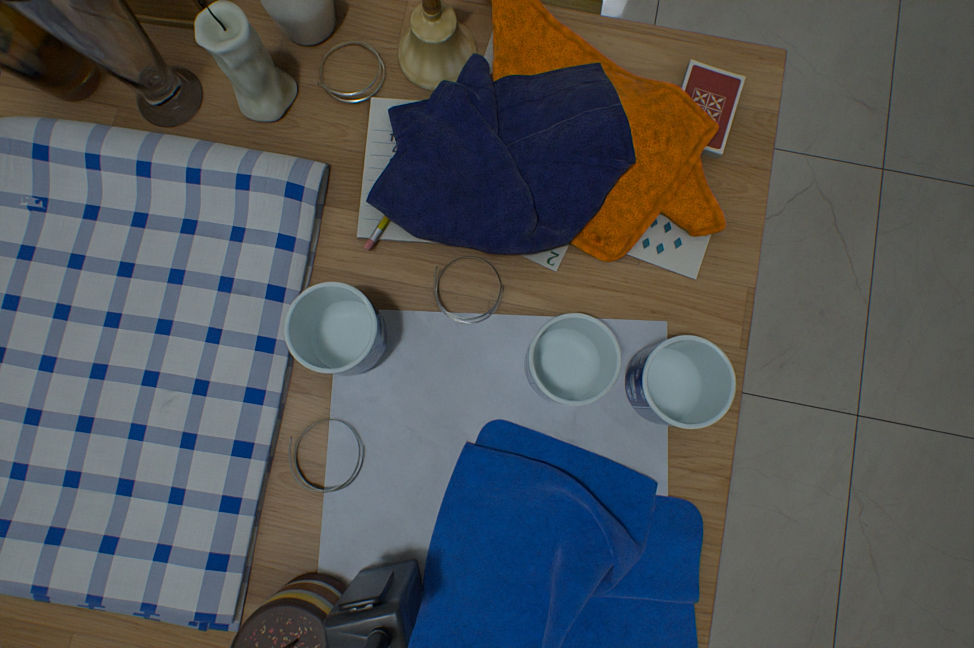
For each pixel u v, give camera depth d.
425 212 0.523
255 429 0.521
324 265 0.557
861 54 1.400
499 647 0.507
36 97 0.579
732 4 1.418
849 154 1.365
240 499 0.512
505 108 0.557
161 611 0.493
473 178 0.537
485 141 0.536
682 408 0.522
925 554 1.241
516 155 0.547
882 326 1.308
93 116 0.577
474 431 0.534
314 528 0.523
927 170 1.360
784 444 1.272
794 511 1.252
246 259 0.539
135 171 0.540
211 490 0.510
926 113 1.380
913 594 1.229
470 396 0.539
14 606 0.513
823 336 1.305
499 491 0.518
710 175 0.570
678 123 0.544
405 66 0.576
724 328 0.549
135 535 0.507
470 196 0.536
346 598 0.405
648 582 0.506
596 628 0.509
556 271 0.556
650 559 0.513
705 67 0.573
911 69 1.395
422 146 0.528
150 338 0.534
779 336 1.305
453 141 0.536
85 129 0.540
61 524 0.508
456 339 0.546
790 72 1.393
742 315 0.551
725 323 0.550
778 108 0.580
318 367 0.457
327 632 0.391
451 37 0.537
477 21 0.592
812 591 1.230
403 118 0.558
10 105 0.578
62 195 0.548
